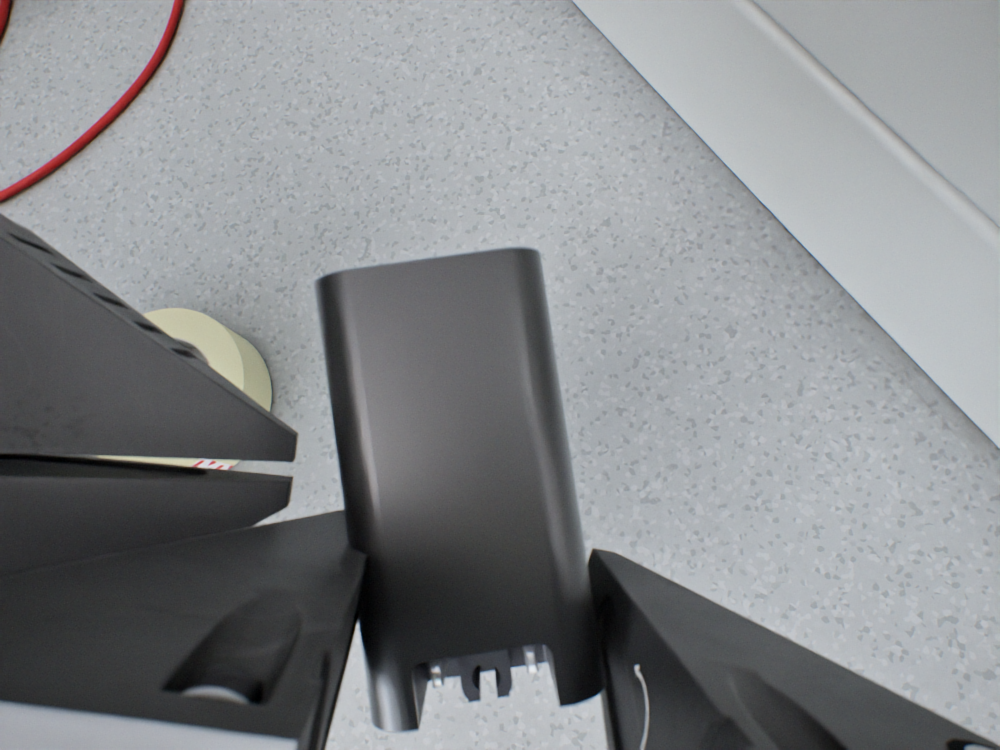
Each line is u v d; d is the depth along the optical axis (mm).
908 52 135
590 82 235
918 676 176
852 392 197
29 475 82
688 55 200
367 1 258
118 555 68
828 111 163
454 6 252
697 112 214
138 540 88
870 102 151
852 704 68
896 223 166
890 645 179
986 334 163
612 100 232
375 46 252
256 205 241
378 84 247
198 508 92
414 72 246
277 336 226
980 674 175
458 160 234
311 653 56
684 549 191
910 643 178
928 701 174
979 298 158
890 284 182
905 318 186
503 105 238
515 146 233
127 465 99
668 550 192
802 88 166
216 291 234
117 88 263
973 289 158
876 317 197
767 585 186
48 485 82
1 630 50
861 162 164
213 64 260
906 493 188
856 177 169
